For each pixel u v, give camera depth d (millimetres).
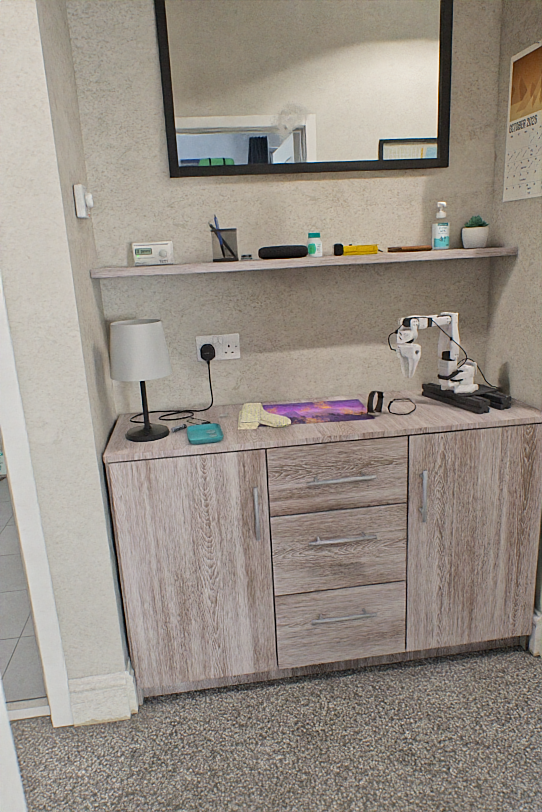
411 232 1972
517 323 1895
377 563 1769
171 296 1918
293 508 1685
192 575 1695
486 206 1985
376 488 1706
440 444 1698
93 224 1830
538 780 1488
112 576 1651
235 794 1492
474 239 1886
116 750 1643
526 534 1816
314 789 1495
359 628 1819
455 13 1820
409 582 1802
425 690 1803
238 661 1789
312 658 1824
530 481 1770
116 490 1599
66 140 1508
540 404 1805
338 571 1758
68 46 1656
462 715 1702
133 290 1896
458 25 1830
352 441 1658
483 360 2125
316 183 1890
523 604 1882
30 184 1372
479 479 1745
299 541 1715
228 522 1668
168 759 1605
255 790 1500
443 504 1749
